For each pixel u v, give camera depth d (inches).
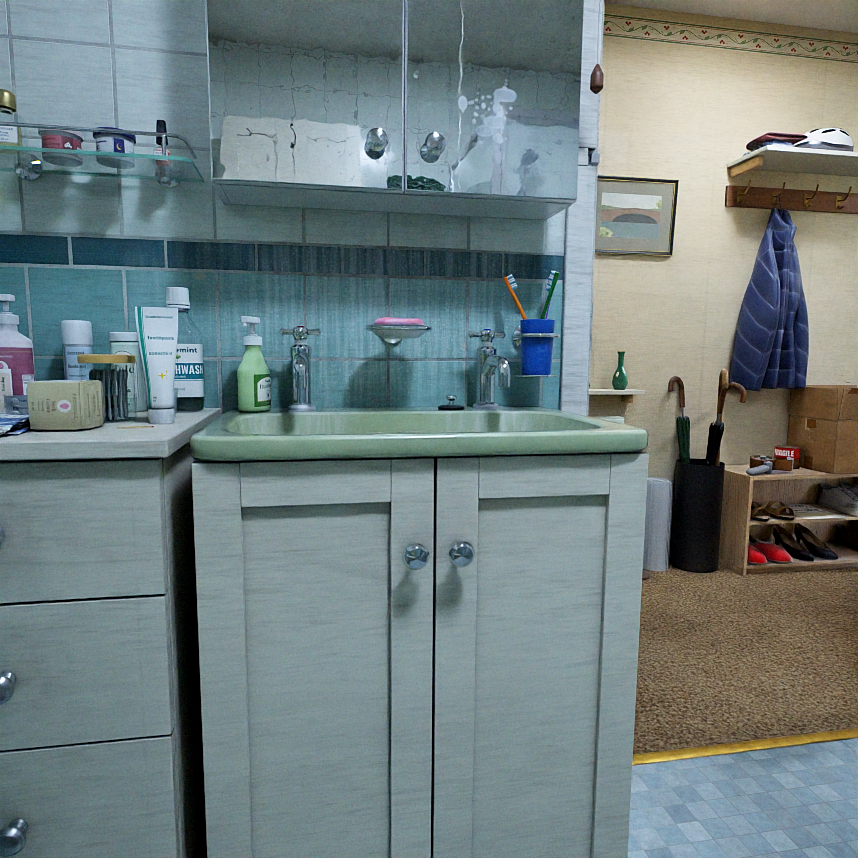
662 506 106.20
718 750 58.37
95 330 42.53
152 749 29.80
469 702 32.57
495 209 43.85
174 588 30.77
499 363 41.28
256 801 31.41
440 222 45.92
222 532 29.15
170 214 42.50
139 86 41.21
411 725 32.12
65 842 29.58
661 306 109.18
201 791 37.11
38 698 28.55
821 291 114.64
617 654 33.84
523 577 32.60
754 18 105.18
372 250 45.27
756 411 115.22
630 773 34.93
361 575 30.97
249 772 30.97
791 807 51.19
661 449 112.59
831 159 103.36
